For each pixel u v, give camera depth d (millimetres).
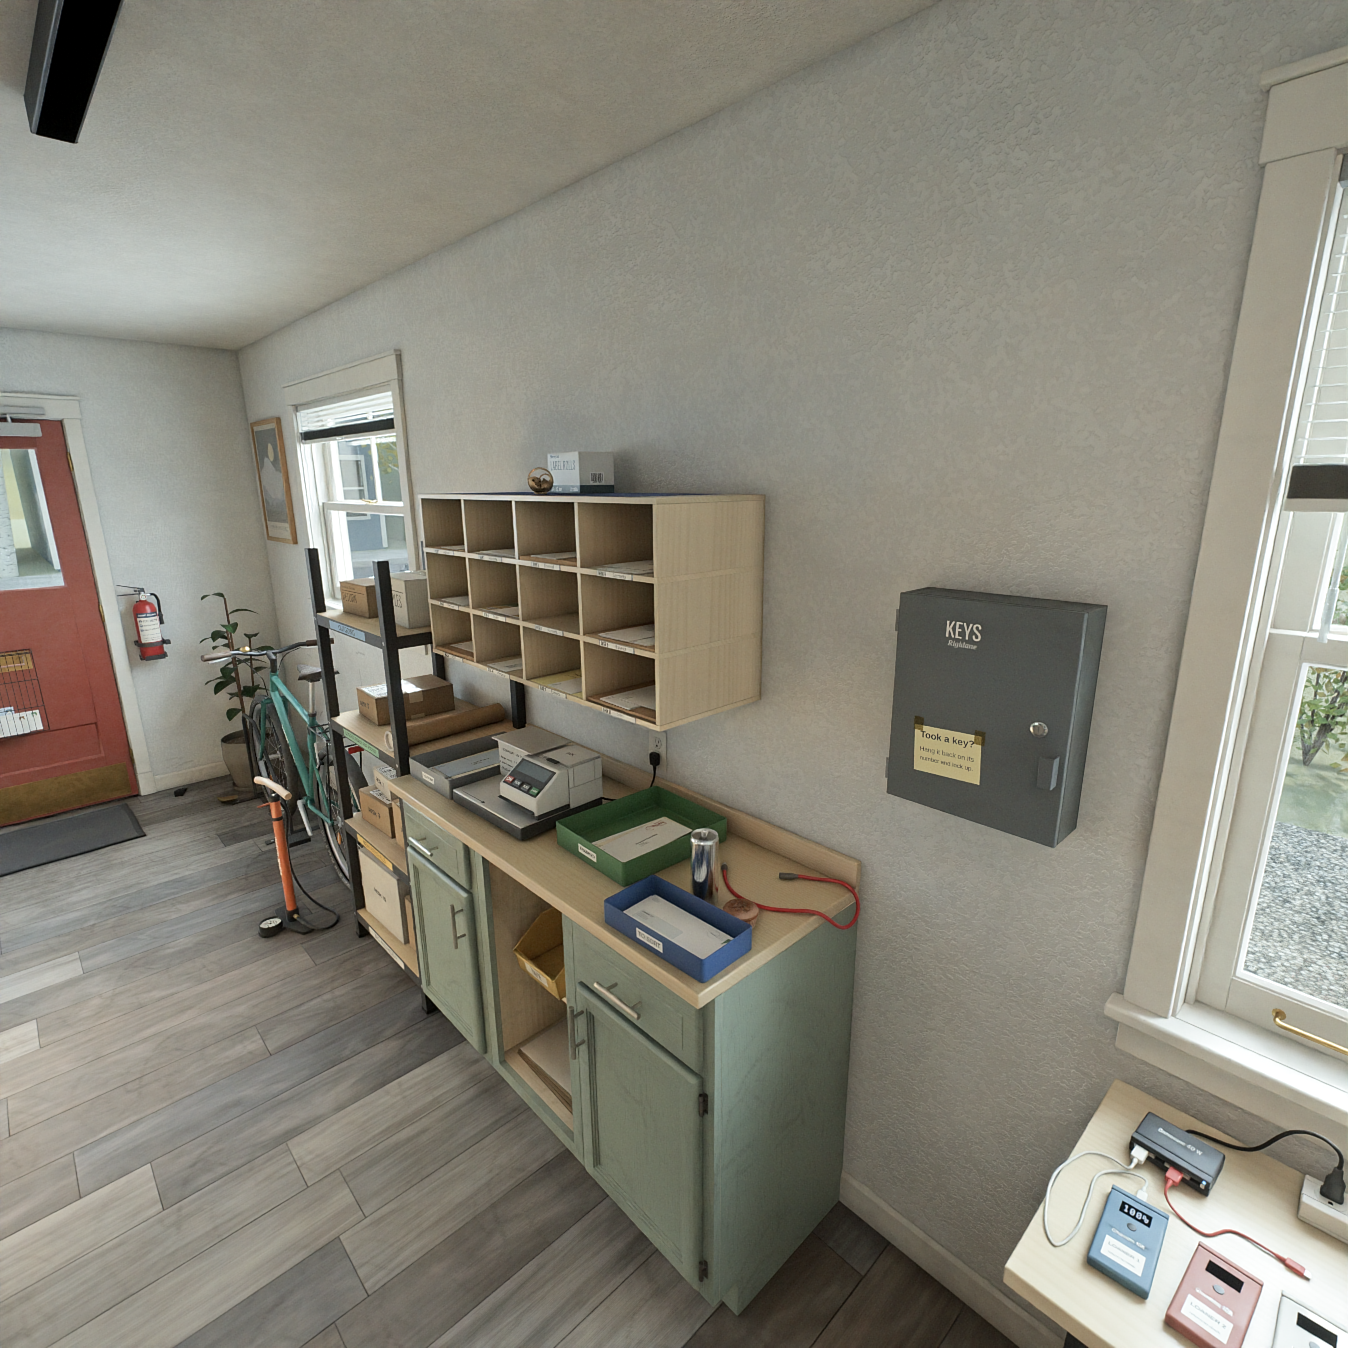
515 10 1161
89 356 3676
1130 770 1149
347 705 3817
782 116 1384
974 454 1237
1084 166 1050
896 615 1289
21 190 1851
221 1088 2135
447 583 2169
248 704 4462
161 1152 1932
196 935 2862
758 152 1435
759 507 1566
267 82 1363
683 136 1562
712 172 1524
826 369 1412
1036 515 1182
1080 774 1187
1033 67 1074
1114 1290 900
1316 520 1016
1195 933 1151
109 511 3839
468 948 1997
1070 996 1285
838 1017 1616
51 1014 2440
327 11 1160
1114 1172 1050
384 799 2598
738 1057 1367
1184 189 973
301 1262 1657
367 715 2586
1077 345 1097
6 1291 1602
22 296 2888
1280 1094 1041
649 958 1344
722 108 1474
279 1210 1776
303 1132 1988
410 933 2557
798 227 1401
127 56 1277
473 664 2014
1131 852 1169
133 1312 1559
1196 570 1026
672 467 1765
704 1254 1454
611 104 1454
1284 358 919
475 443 2410
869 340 1337
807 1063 1556
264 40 1234
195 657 4226
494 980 1976
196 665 4236
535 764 1884
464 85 1380
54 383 3605
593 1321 1535
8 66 1304
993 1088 1430
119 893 3160
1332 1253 941
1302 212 884
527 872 1644
